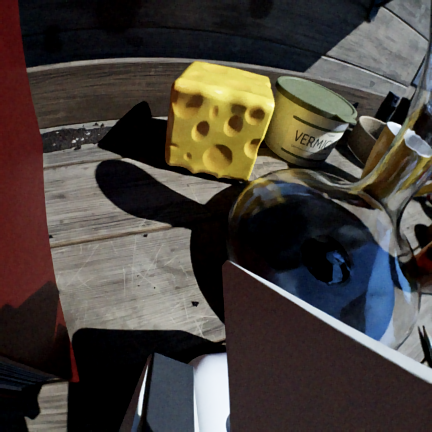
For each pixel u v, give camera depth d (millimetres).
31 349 79
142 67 298
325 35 367
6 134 122
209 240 235
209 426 69
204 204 263
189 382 72
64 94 282
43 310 116
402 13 347
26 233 130
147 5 258
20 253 109
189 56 338
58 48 257
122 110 336
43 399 118
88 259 197
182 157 269
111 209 236
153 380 66
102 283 186
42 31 230
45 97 273
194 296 195
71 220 218
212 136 246
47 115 293
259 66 364
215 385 79
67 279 181
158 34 296
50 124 305
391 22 364
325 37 370
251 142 246
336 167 370
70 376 112
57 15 223
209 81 221
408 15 352
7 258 89
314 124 291
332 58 415
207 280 207
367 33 378
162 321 177
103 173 267
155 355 75
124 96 321
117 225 226
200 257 221
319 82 411
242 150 253
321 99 302
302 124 298
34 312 101
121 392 136
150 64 299
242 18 311
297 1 305
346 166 381
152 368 70
